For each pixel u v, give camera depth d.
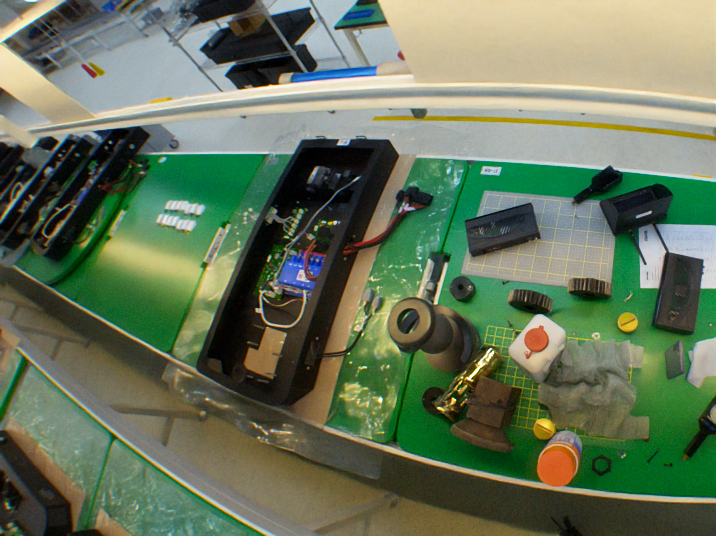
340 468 1.407
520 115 2.428
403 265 1.054
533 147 2.287
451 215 1.135
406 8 0.308
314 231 1.098
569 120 2.393
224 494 0.749
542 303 0.893
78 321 1.672
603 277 1.026
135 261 1.067
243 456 1.382
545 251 1.066
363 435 0.819
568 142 2.300
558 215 1.122
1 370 0.758
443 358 0.877
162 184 1.278
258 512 0.744
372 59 2.879
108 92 3.464
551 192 1.165
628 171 1.207
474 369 0.837
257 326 0.917
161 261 1.067
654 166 2.201
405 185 1.195
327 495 1.338
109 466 0.671
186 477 0.726
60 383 0.791
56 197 1.219
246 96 0.439
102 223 1.132
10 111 4.214
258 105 0.437
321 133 2.454
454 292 0.978
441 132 2.381
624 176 1.190
